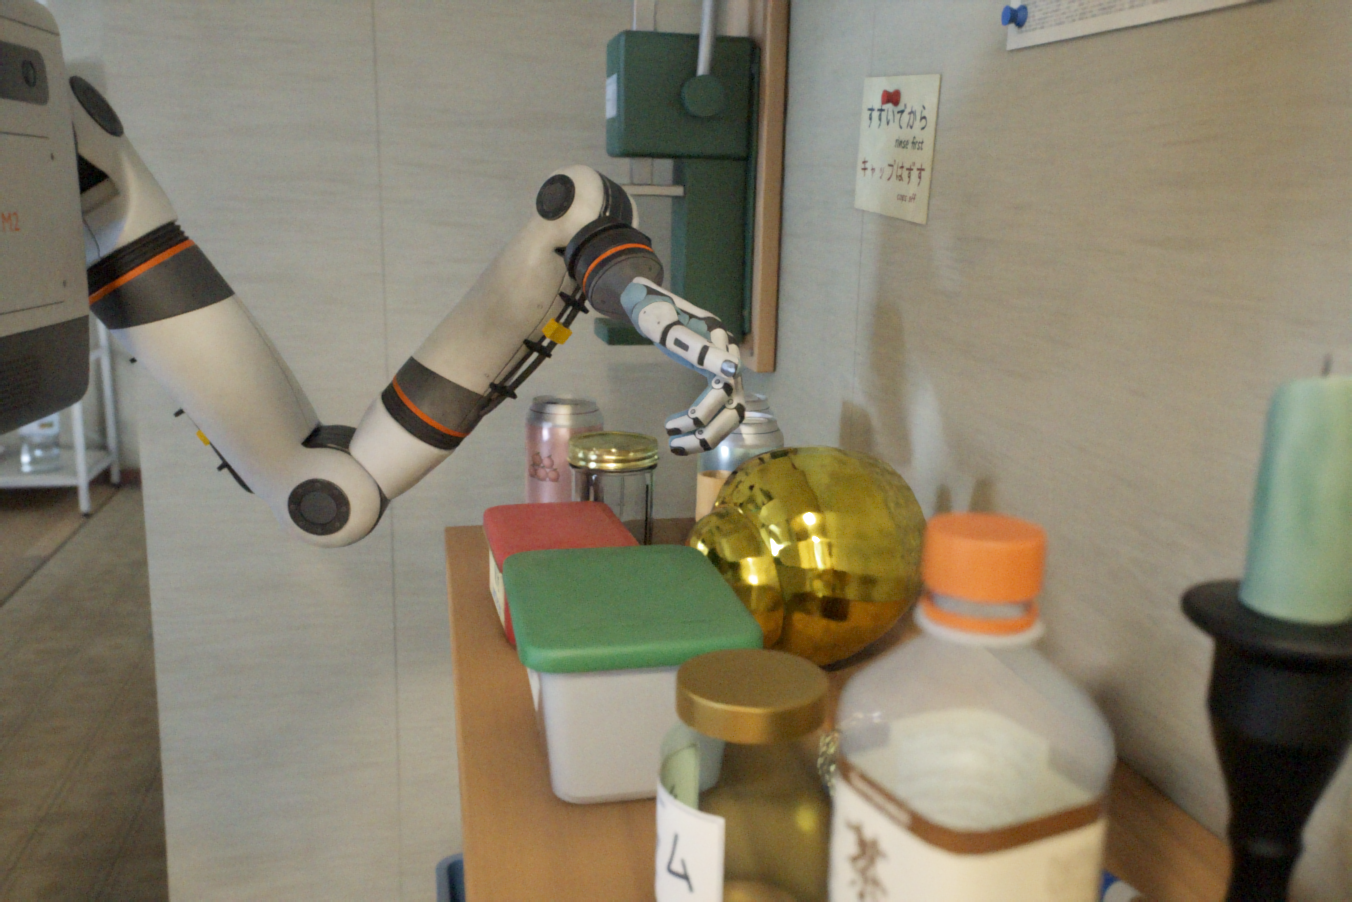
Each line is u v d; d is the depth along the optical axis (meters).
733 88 1.216
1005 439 0.759
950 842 0.293
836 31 1.047
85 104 0.862
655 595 0.605
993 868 0.296
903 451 0.921
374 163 1.383
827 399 1.092
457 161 1.402
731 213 1.254
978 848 0.293
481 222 1.423
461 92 1.387
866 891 0.322
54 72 0.774
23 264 0.724
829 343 1.083
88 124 0.861
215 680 1.472
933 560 0.308
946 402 0.843
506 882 0.511
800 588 0.683
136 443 4.407
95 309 0.896
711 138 1.222
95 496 4.255
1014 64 0.738
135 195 0.880
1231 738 0.344
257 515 1.440
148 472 1.402
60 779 2.261
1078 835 0.307
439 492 1.482
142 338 0.897
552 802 0.577
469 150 1.403
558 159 1.427
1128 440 0.628
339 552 1.471
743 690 0.453
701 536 0.709
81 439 3.940
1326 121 0.491
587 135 1.429
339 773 1.533
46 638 2.943
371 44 1.355
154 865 1.983
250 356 0.922
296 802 1.529
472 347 0.914
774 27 1.174
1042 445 0.714
